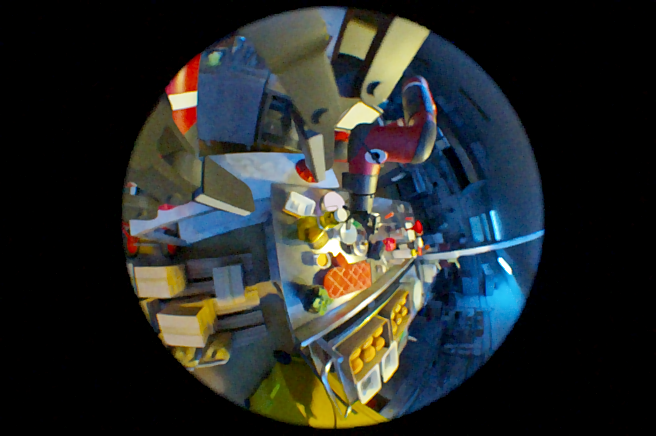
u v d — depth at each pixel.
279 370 0.576
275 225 0.431
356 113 0.387
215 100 0.537
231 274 0.634
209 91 0.445
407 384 0.805
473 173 1.950
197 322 0.338
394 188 3.773
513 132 0.640
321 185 0.832
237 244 0.964
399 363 1.265
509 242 0.457
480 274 3.380
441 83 2.037
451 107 2.628
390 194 3.387
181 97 0.080
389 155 0.235
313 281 0.456
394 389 0.790
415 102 0.212
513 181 1.193
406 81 0.264
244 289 0.711
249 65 0.500
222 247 0.876
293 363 0.745
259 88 0.608
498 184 1.975
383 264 0.775
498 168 1.693
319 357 0.556
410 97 0.224
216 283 0.560
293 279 0.413
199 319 0.370
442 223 5.356
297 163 0.745
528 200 0.793
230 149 1.099
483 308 1.815
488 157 2.018
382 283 0.632
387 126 0.214
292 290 0.398
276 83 0.687
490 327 1.120
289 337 0.948
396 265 0.879
